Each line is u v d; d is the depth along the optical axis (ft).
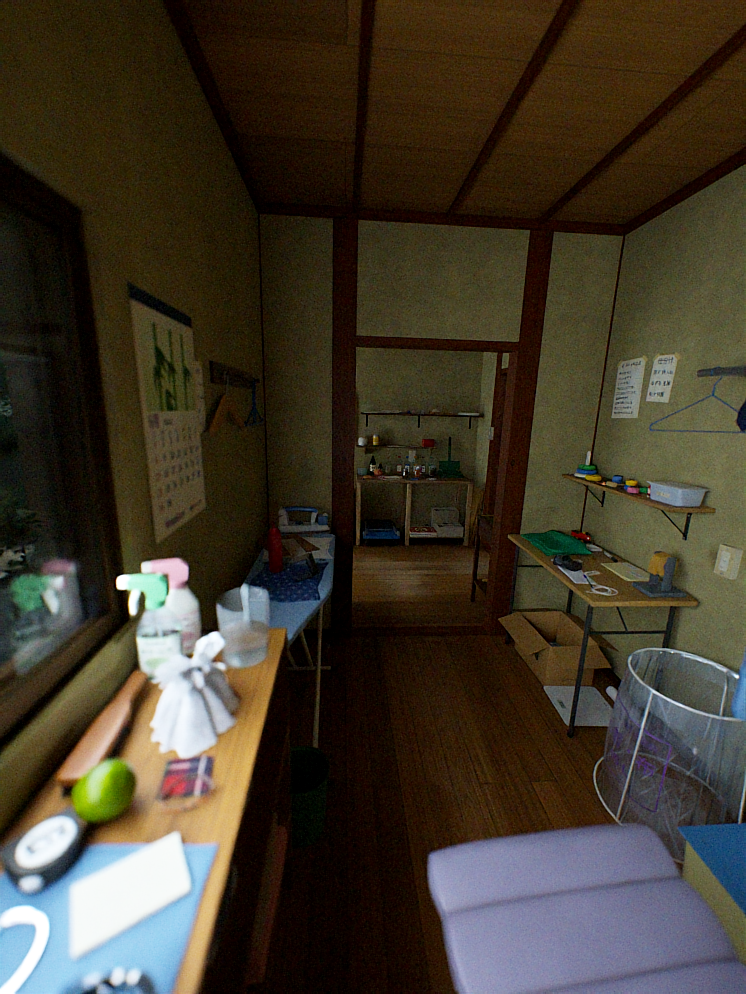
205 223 4.289
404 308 7.363
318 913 4.009
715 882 3.721
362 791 5.287
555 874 2.207
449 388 14.867
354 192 6.196
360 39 3.590
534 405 7.920
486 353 14.386
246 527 6.270
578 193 6.227
